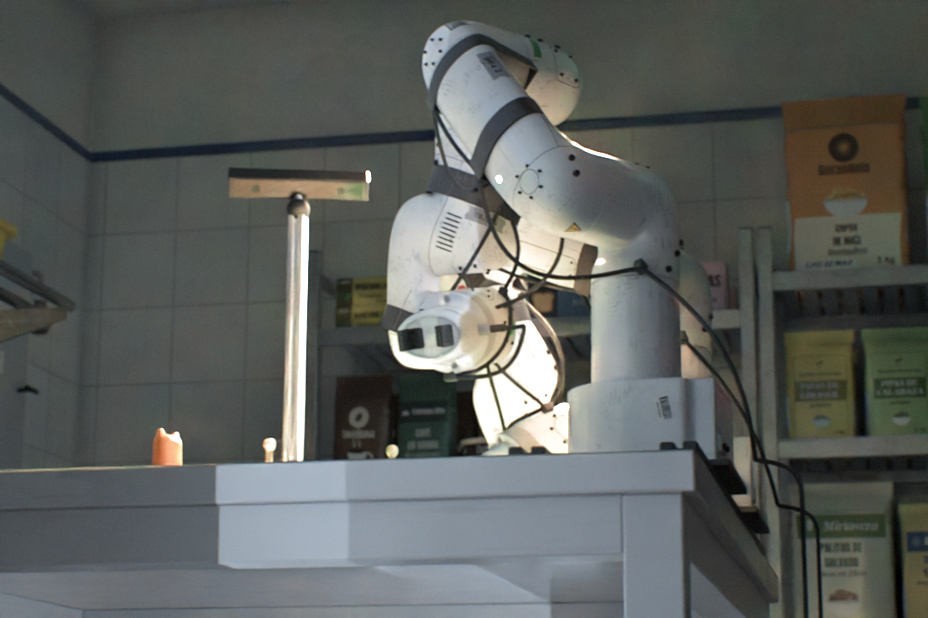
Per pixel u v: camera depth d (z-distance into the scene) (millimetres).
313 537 1505
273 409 5196
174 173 5401
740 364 4929
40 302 4863
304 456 4669
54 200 5216
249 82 5415
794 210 4627
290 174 2489
